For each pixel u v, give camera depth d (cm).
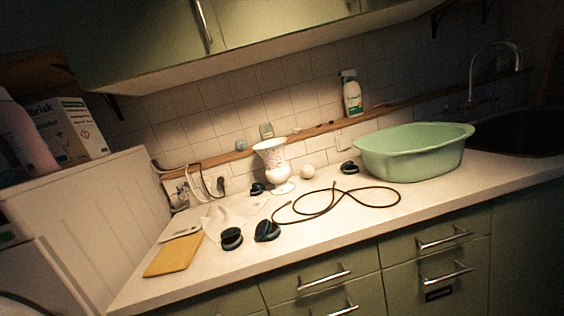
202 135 103.9
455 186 59.0
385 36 102.2
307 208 69.5
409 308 66.8
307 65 101.3
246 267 51.8
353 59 103.2
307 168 89.5
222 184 94.7
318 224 59.7
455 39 106.9
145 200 85.2
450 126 72.7
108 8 59.3
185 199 92.9
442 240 55.7
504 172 59.1
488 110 105.5
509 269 67.6
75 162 68.0
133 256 70.0
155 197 92.8
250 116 104.4
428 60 108.0
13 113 52.5
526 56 102.4
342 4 66.4
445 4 89.9
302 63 100.7
